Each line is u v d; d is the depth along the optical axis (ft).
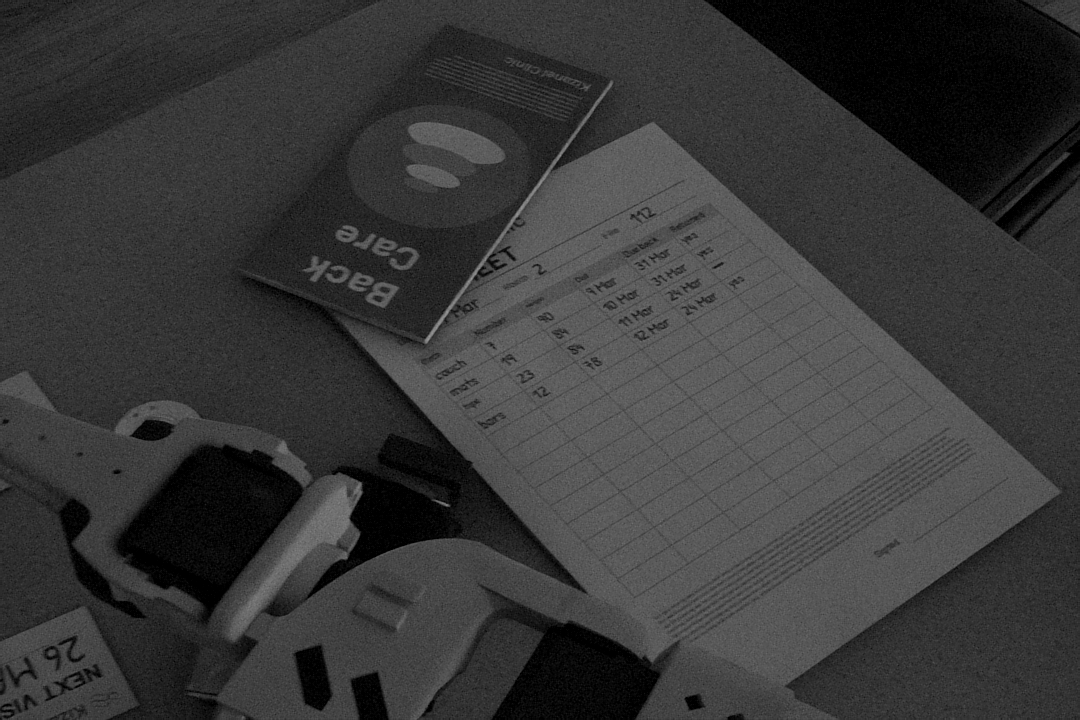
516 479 1.840
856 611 1.784
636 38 2.285
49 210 2.022
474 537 1.817
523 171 2.077
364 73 2.201
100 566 0.843
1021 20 3.644
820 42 3.537
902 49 3.545
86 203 2.034
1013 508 1.877
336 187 2.044
